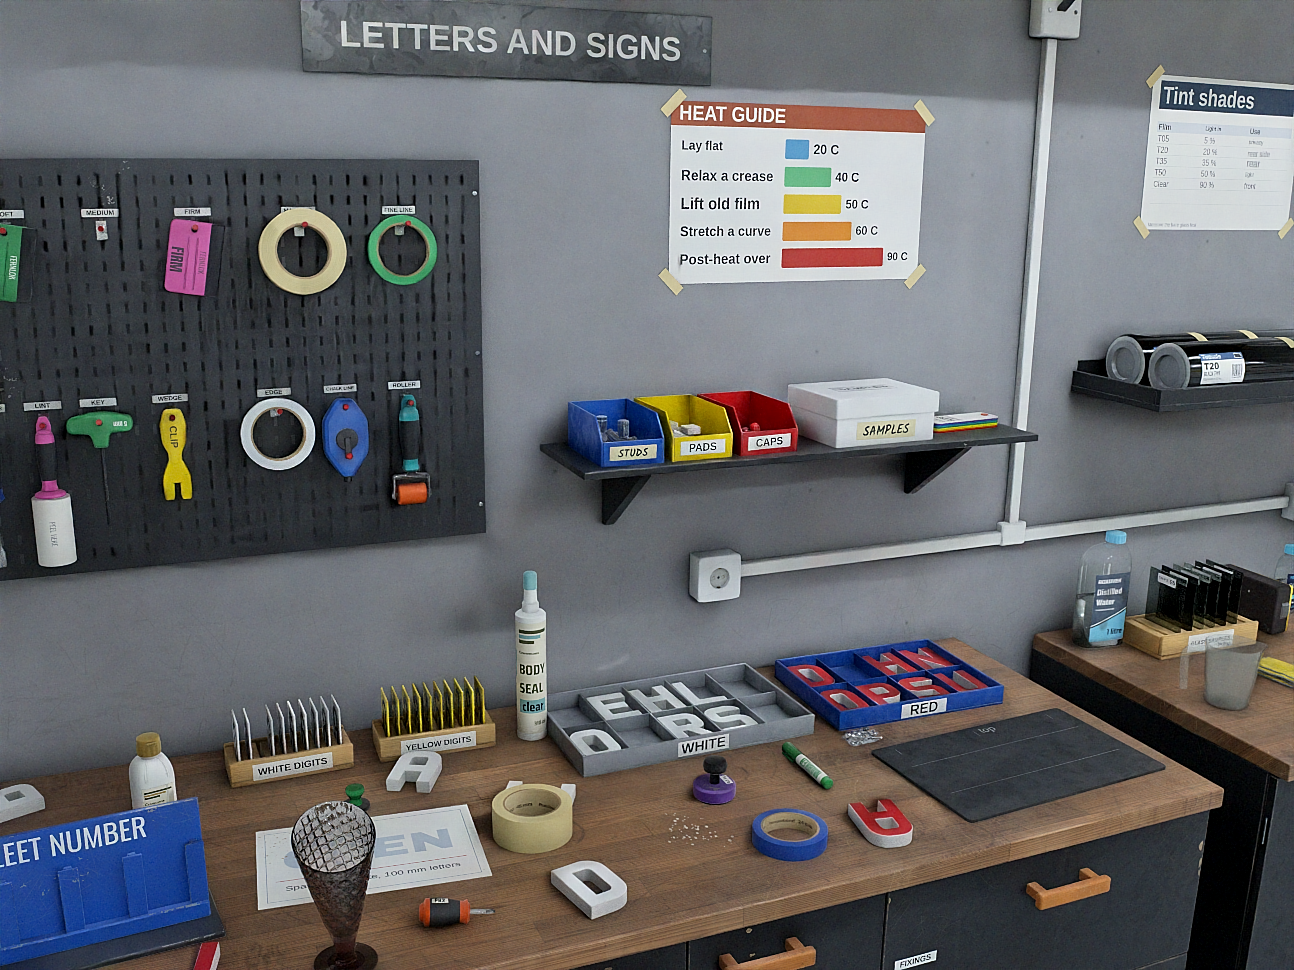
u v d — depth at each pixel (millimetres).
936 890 1725
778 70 2090
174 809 1482
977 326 2369
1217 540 2757
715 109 2062
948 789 1872
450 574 2074
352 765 1928
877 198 2219
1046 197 2362
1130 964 1927
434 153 1904
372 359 1941
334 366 1906
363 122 1853
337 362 1922
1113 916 1884
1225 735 2129
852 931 1682
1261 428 2730
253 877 1622
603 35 1958
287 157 1823
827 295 2227
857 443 2089
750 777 1916
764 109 2096
